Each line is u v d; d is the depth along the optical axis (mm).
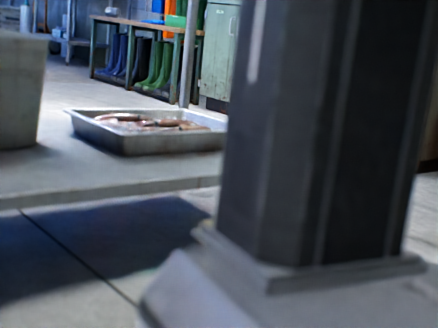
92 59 4951
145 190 1227
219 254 786
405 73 735
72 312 1141
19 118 1325
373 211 765
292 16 667
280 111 689
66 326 1089
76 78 4878
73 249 1435
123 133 1360
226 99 3888
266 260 726
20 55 1283
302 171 694
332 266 749
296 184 699
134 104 3896
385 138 744
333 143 700
